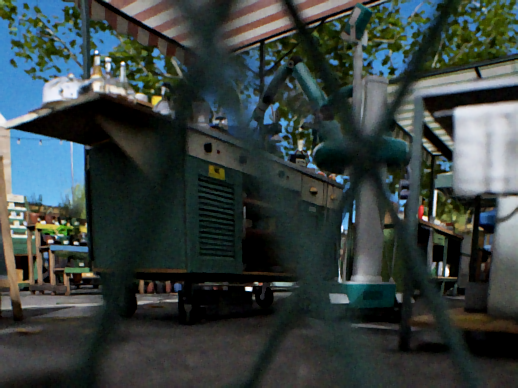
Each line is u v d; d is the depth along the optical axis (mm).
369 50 10161
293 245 255
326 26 10485
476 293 1922
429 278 630
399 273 5186
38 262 5493
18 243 6528
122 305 357
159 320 2557
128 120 2040
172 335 1914
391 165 2543
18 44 11785
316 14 3357
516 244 1557
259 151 256
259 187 258
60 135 2252
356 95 2662
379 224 2578
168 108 301
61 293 6020
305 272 255
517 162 1244
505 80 1286
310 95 2604
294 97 395
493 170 1284
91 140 2359
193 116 306
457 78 4737
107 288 347
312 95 2597
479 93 1361
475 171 1315
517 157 1242
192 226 2242
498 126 1261
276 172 257
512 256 1567
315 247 257
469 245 7405
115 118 1982
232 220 2510
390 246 5192
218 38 261
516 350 1644
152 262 2377
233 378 1113
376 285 2596
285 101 392
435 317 633
